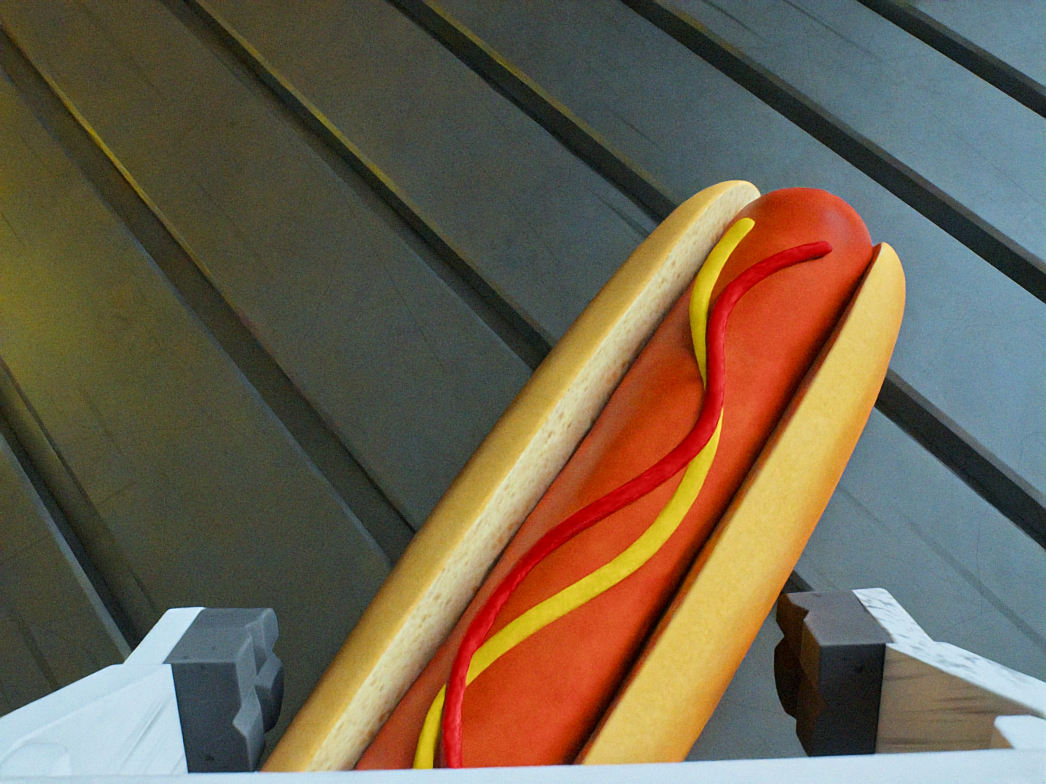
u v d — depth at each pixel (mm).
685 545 112
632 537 109
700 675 105
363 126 239
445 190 226
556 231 219
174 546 183
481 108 240
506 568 113
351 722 105
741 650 110
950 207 219
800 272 124
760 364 119
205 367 204
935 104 234
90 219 227
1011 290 205
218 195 229
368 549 181
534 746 101
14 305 215
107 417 199
